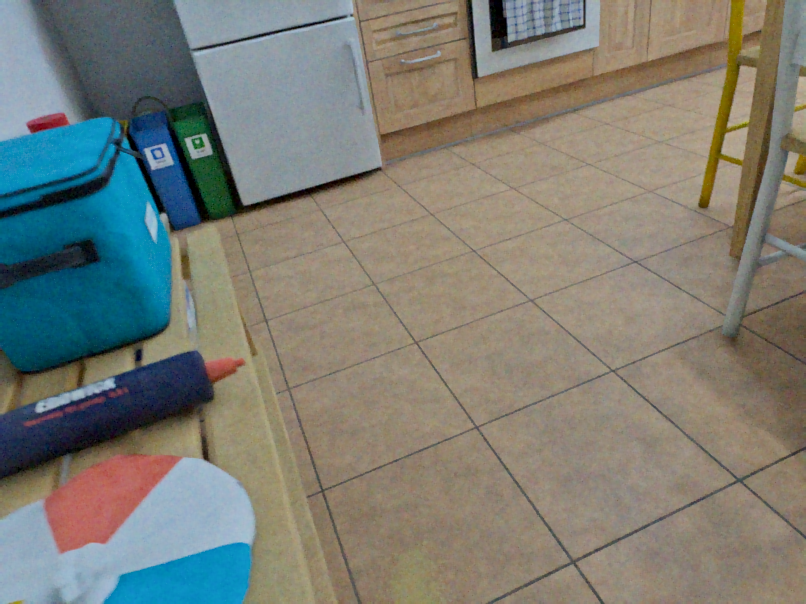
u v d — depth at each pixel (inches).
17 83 59.45
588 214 73.02
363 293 65.75
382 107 92.74
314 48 82.42
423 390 50.64
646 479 39.60
